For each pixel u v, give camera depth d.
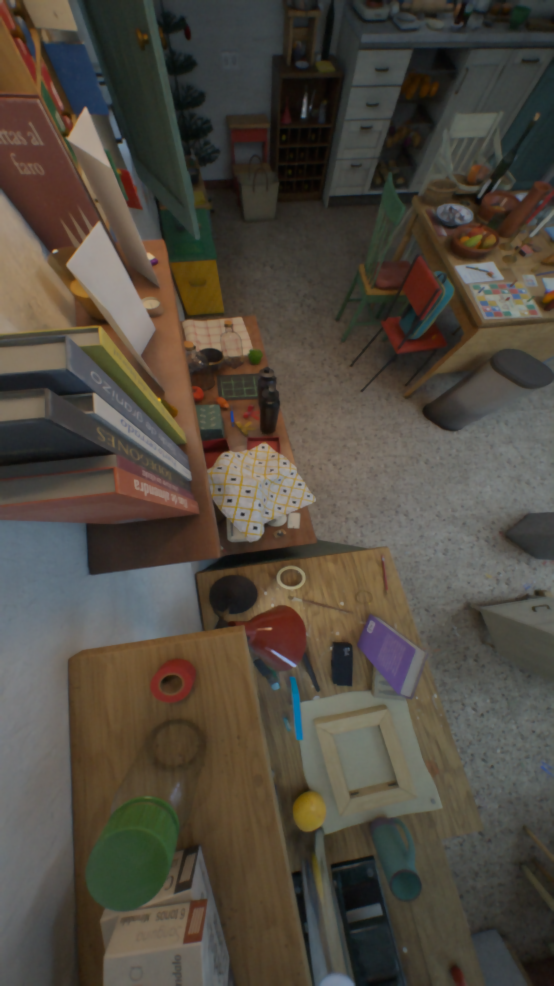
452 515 1.749
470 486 1.807
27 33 0.352
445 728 0.677
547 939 1.229
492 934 1.216
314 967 0.424
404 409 1.949
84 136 0.325
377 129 2.010
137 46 0.665
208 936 0.189
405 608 0.749
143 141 0.914
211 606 0.734
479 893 1.263
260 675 0.694
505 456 1.875
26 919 0.182
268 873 0.225
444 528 1.724
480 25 1.674
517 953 1.213
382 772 0.648
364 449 1.853
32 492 0.147
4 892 0.173
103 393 0.161
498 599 1.619
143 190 1.392
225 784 0.240
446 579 1.640
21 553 0.239
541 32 1.676
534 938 1.228
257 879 0.224
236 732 0.250
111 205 0.349
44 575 0.258
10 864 0.180
